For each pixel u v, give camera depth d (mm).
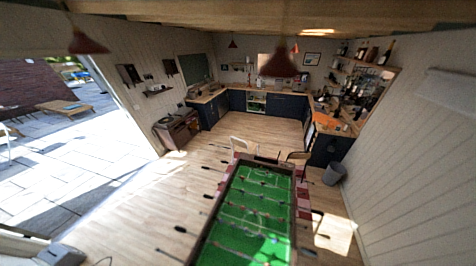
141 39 2063
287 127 3759
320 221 1760
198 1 1016
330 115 2491
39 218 1781
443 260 827
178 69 2845
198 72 3656
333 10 841
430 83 1060
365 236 1477
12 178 2308
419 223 987
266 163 1504
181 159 2701
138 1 1138
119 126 3777
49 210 1866
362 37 2298
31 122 3954
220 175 2374
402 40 1426
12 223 1730
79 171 2439
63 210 1867
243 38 3603
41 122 3956
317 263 1422
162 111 2634
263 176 1489
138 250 1507
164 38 2424
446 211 851
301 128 3716
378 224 1337
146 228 1687
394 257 1126
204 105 3094
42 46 1258
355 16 829
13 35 1121
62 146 3032
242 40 3639
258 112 4365
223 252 944
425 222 952
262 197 1213
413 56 1265
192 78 3465
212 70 4104
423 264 922
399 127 1286
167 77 2617
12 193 2076
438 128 969
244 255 875
